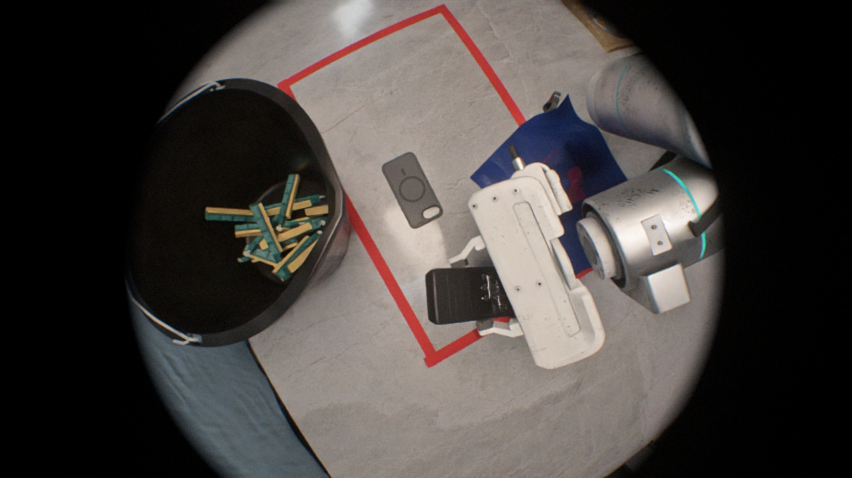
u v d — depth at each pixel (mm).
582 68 556
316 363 531
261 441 432
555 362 255
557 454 525
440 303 267
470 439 526
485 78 554
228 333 270
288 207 479
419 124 549
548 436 526
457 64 555
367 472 523
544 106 545
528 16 561
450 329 534
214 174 408
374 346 533
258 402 474
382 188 544
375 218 542
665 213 186
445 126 549
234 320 315
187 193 380
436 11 560
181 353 369
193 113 300
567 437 526
